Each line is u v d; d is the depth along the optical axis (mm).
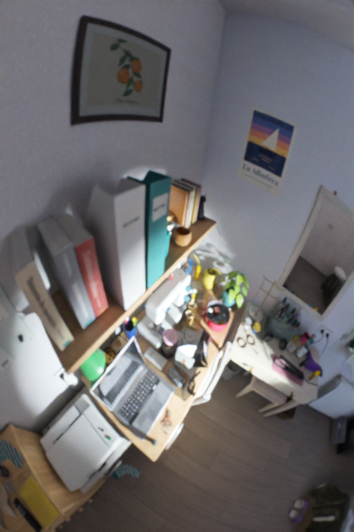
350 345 760
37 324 428
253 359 940
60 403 641
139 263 454
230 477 828
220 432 1147
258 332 1087
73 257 306
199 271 1335
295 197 767
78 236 326
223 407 1321
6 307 290
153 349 927
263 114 663
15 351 338
